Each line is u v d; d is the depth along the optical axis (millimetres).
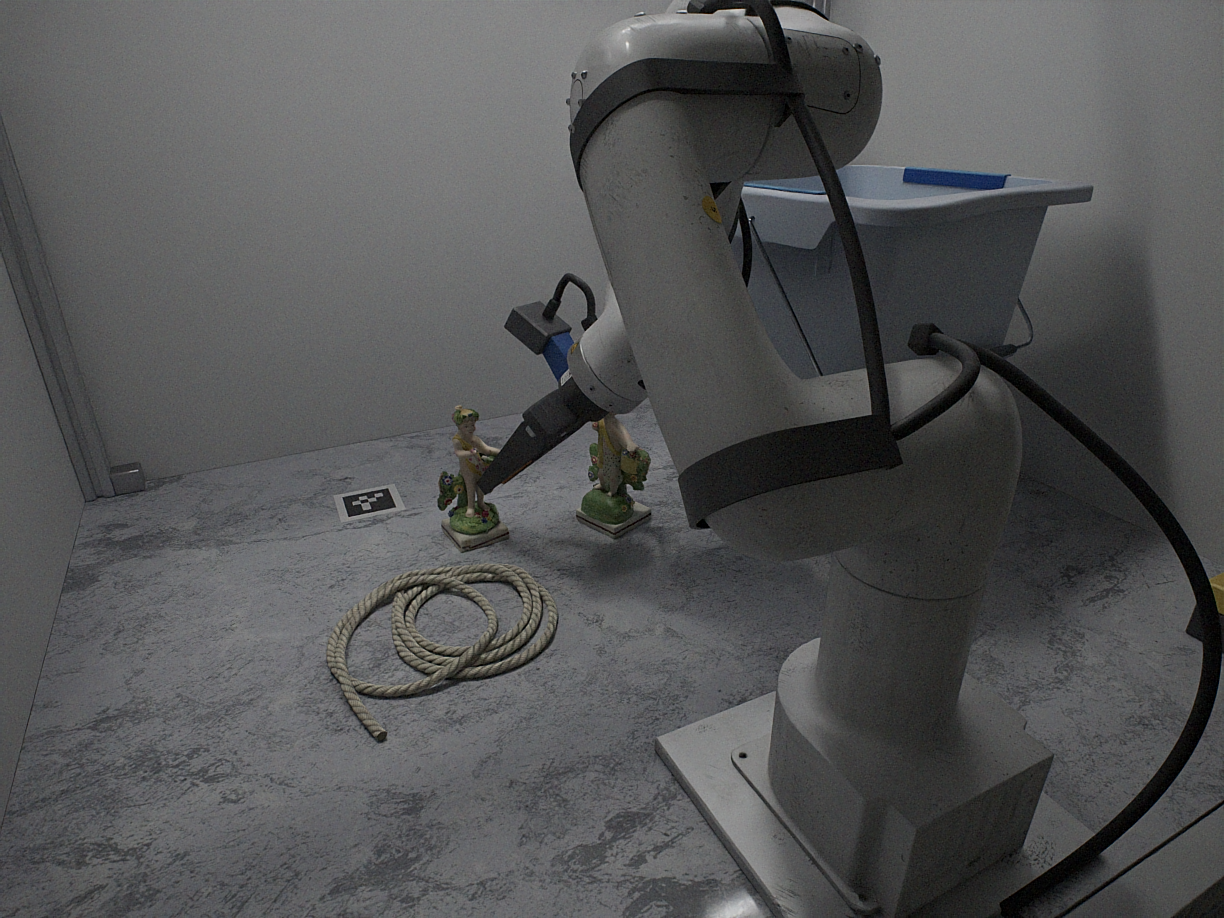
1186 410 740
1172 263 725
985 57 853
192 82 777
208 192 821
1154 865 450
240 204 839
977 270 697
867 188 897
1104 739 536
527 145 957
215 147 808
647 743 536
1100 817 477
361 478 911
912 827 373
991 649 626
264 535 792
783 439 301
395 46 848
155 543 777
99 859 450
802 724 434
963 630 391
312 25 805
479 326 1020
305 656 619
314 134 846
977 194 624
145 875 441
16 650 560
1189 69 678
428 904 427
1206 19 658
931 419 313
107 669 604
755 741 515
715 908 425
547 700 574
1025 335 880
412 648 615
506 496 869
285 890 434
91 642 634
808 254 649
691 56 347
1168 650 623
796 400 309
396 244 931
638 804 489
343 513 833
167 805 486
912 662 393
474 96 906
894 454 309
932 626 383
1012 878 428
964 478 340
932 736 418
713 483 314
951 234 645
